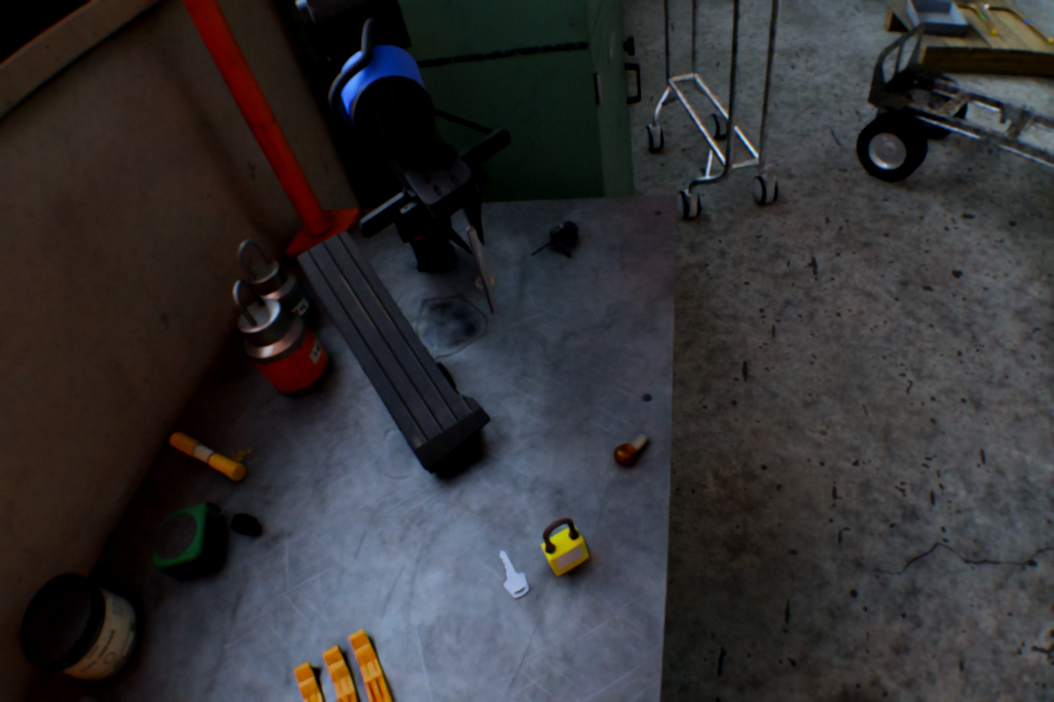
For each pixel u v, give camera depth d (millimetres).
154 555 604
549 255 878
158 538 617
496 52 983
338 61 430
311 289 930
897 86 2066
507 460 652
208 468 722
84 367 681
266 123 844
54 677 558
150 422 786
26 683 570
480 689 499
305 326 745
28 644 505
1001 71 2457
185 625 583
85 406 683
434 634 539
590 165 1132
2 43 517
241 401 791
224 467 694
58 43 575
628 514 584
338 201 1244
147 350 779
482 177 533
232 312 946
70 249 655
